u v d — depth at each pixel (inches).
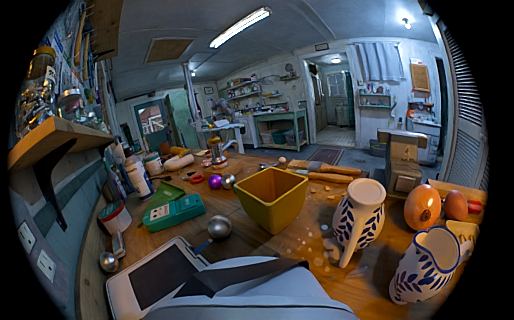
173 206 12.38
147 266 6.27
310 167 15.77
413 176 6.34
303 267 2.45
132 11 20.36
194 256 7.17
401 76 53.87
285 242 8.33
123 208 11.64
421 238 2.15
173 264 6.60
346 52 75.30
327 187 12.37
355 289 4.02
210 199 14.76
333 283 4.87
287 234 8.91
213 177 15.87
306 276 2.01
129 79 78.78
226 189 16.15
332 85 177.30
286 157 115.90
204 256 8.20
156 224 10.51
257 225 10.30
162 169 26.86
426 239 2.56
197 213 12.38
